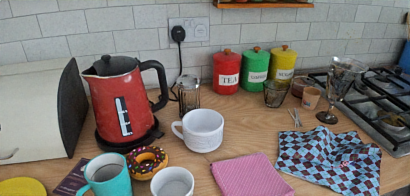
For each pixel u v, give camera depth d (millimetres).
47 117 539
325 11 904
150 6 741
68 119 585
